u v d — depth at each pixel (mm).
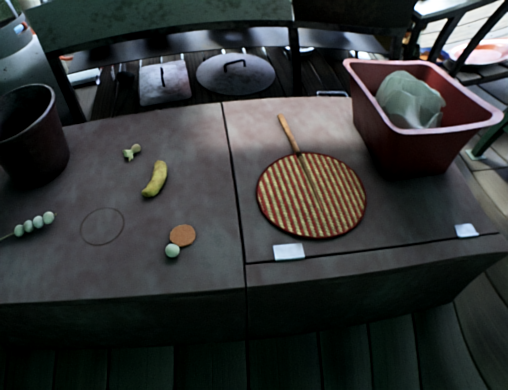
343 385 861
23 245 945
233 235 825
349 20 880
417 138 648
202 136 1002
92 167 1031
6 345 1119
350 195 800
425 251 679
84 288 841
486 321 792
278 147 926
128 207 930
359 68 794
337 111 954
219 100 1272
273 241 795
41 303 851
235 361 979
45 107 1026
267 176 878
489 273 856
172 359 1023
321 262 743
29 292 868
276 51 1384
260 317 875
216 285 775
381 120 697
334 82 1220
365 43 1020
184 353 1024
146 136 1049
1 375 1103
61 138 996
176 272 811
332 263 735
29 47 1285
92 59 1225
